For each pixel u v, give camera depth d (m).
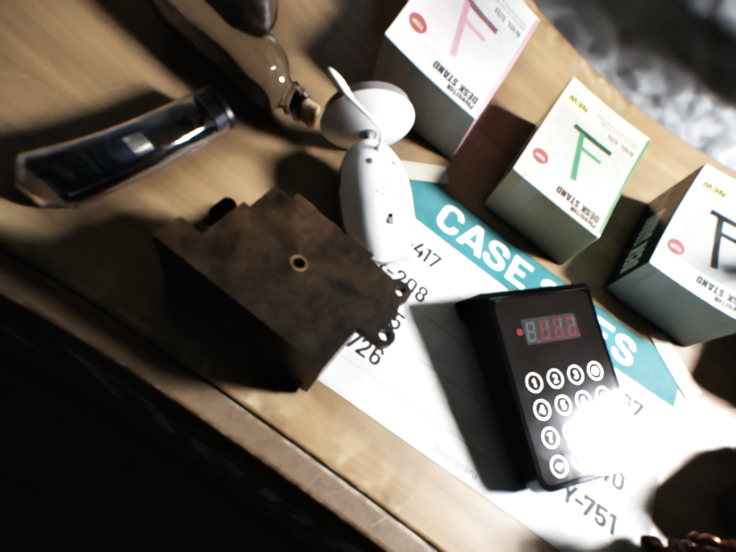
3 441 0.964
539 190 0.329
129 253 0.247
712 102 0.668
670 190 0.415
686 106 0.653
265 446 0.237
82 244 0.241
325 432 0.251
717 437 0.360
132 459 1.016
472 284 0.330
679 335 0.379
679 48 0.677
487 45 0.358
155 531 0.987
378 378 0.275
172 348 0.238
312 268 0.224
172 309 0.245
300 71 0.337
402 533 0.248
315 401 0.256
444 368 0.295
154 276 0.248
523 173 0.329
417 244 0.324
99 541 0.953
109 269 0.241
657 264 0.346
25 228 0.235
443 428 0.279
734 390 0.384
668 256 0.353
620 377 0.350
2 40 0.265
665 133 0.476
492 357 0.286
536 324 0.293
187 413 0.234
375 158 0.280
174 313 0.245
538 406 0.277
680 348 0.384
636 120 0.469
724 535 0.327
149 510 0.995
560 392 0.287
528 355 0.284
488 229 0.355
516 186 0.335
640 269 0.351
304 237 0.228
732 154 0.648
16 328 0.454
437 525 0.257
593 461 0.283
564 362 0.294
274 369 0.250
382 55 0.331
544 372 0.286
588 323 0.311
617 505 0.306
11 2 0.274
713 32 0.700
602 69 0.625
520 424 0.271
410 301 0.304
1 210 0.235
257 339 0.228
